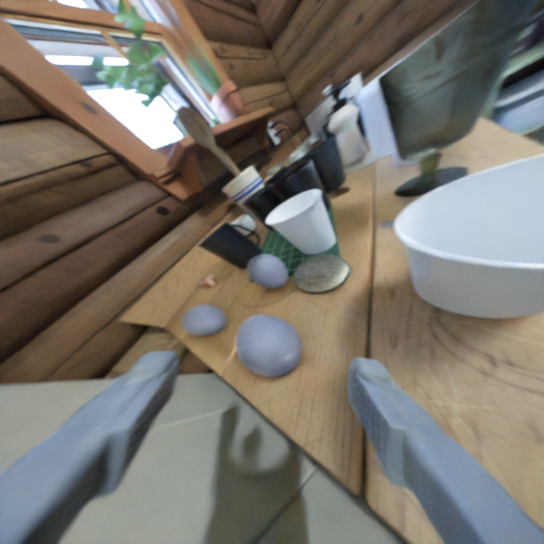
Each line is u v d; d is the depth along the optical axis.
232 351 0.187
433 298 0.098
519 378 0.073
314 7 0.701
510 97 0.669
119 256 0.334
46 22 0.296
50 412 0.202
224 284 0.334
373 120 0.291
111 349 0.313
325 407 0.104
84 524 0.119
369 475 0.078
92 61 0.283
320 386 0.114
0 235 0.241
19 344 0.247
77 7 0.324
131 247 0.350
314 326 0.150
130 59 0.319
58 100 0.267
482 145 0.194
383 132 0.302
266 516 0.156
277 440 0.265
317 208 0.160
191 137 0.304
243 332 0.125
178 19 0.441
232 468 0.195
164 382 0.062
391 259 0.154
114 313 0.319
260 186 0.443
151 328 0.379
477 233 0.092
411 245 0.063
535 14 0.580
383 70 0.812
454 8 0.636
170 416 0.252
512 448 0.064
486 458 0.065
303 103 1.005
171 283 0.368
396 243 0.164
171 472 0.171
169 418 0.247
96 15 0.345
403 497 0.069
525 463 0.060
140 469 0.166
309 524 0.159
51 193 0.273
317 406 0.107
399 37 0.716
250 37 0.726
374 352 0.110
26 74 0.245
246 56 0.681
